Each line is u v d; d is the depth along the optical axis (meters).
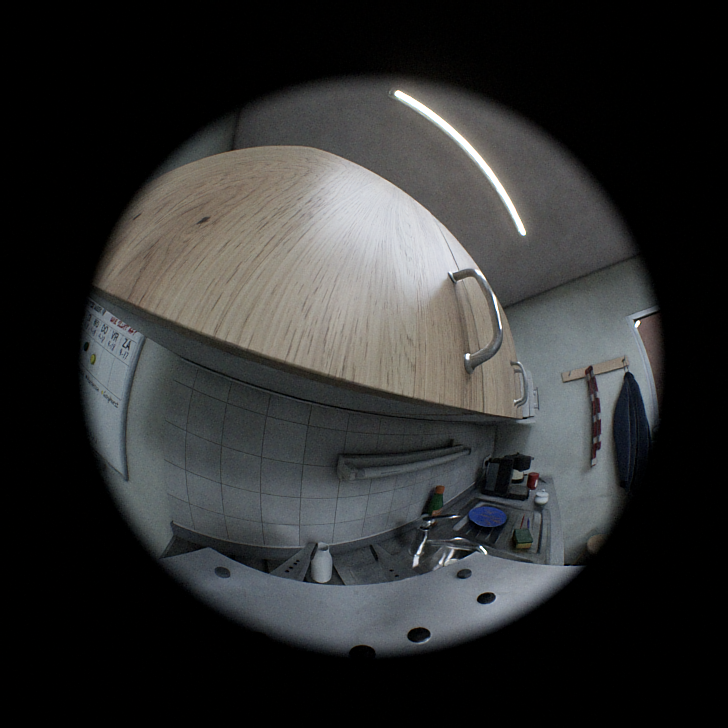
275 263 0.053
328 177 0.095
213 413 0.201
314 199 0.074
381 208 0.129
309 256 0.063
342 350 0.064
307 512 0.248
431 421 0.543
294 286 0.057
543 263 0.567
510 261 0.744
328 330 0.062
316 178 0.083
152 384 0.106
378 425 0.419
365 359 0.069
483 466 0.798
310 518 0.245
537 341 0.876
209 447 0.174
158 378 0.121
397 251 0.110
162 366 0.132
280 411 0.292
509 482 0.492
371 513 0.332
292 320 0.054
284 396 0.304
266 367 0.062
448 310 0.131
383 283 0.088
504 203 0.352
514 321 1.123
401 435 0.454
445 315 0.124
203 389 0.196
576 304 0.478
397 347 0.081
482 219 0.549
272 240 0.052
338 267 0.072
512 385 0.321
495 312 0.108
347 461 0.308
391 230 0.118
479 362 0.118
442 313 0.122
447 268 0.176
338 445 0.345
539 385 0.801
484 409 0.142
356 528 0.292
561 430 0.510
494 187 0.291
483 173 0.244
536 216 0.296
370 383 0.068
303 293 0.059
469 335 0.150
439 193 0.490
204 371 0.204
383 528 0.332
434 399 0.090
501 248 0.685
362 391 0.078
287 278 0.055
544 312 0.809
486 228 0.598
